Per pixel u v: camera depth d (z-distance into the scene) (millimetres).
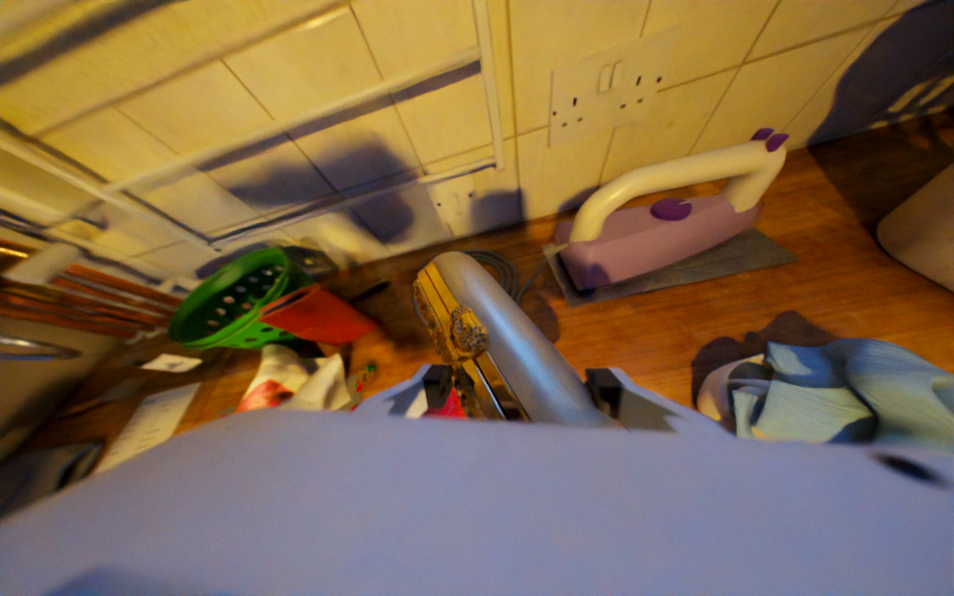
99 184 269
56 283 350
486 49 207
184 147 267
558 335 287
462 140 299
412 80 220
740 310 254
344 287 445
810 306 240
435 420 60
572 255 284
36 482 325
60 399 451
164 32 195
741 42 250
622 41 237
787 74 282
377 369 322
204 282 351
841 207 294
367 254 461
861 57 277
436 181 335
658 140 333
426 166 323
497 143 278
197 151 248
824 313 233
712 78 275
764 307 250
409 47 221
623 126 310
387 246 449
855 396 164
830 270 255
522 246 393
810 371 187
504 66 242
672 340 253
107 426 384
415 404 94
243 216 353
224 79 224
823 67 280
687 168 202
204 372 402
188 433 58
